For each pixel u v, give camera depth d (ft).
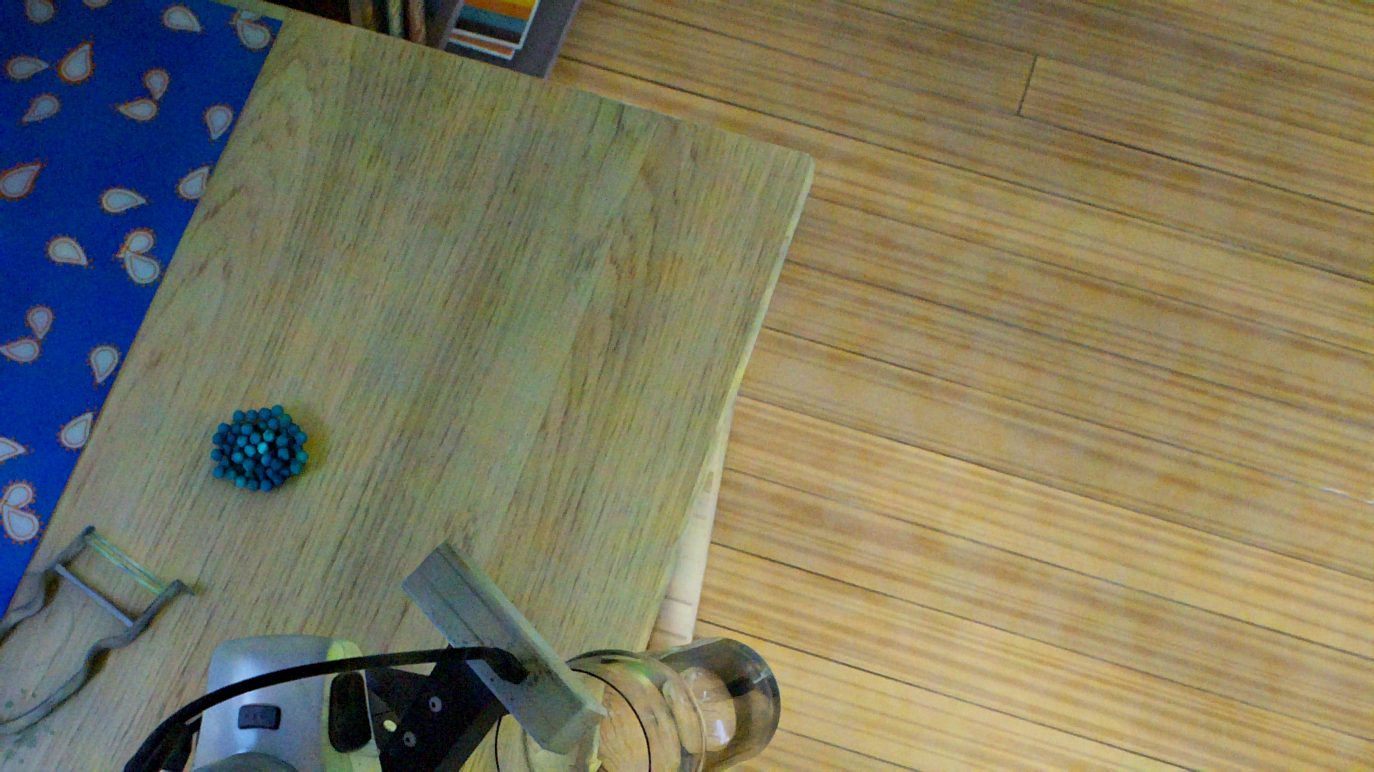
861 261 7.768
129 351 4.812
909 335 7.665
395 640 4.577
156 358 4.807
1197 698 7.194
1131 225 7.830
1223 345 7.661
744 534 7.390
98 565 4.631
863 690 7.196
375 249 4.908
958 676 7.214
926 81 8.040
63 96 5.040
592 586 4.624
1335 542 7.399
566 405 4.774
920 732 7.146
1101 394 7.589
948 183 7.885
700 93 8.011
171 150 4.991
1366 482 7.479
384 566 4.636
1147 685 7.209
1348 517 7.432
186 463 4.717
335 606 4.603
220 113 5.027
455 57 5.091
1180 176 7.903
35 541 4.645
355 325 4.840
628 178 4.979
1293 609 7.312
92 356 4.802
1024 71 8.059
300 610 4.599
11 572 4.619
